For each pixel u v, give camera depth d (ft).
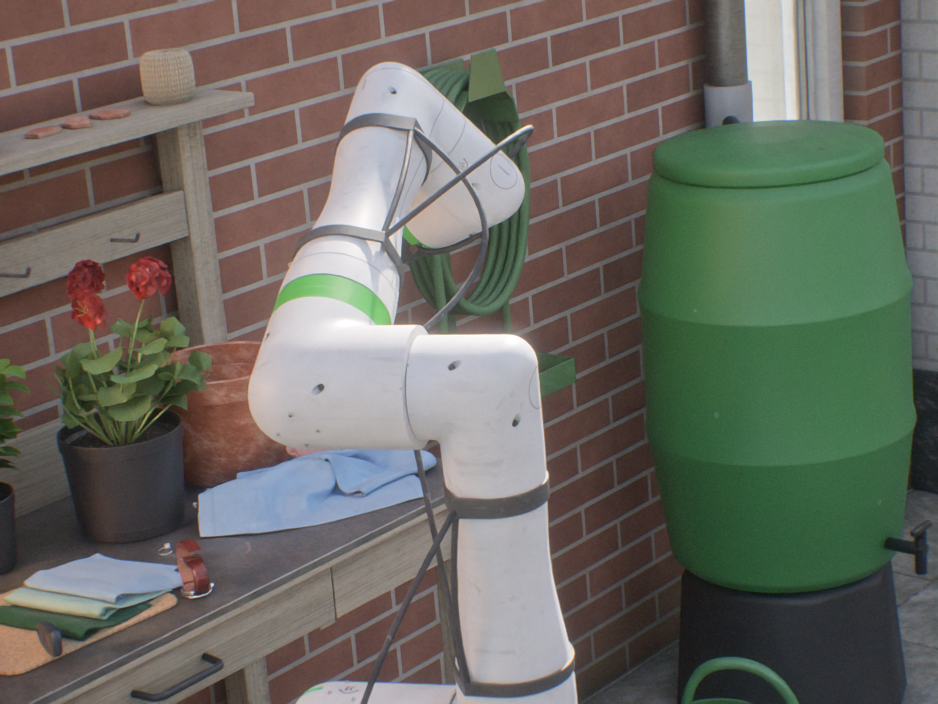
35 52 10.448
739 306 12.827
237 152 11.522
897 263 13.122
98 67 10.748
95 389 9.829
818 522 13.195
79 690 8.671
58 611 9.147
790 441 12.994
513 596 7.436
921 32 16.477
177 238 11.000
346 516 10.057
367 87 8.358
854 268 12.837
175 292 11.312
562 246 13.742
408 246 8.783
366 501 10.211
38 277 10.363
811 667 13.535
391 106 8.238
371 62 12.214
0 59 10.299
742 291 12.807
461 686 7.564
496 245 12.996
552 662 7.537
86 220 10.544
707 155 13.014
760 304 12.789
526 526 7.377
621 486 14.551
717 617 13.722
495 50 12.319
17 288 10.278
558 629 7.565
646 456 14.729
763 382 12.907
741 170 12.710
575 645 14.378
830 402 12.951
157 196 10.900
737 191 12.749
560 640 7.572
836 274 12.791
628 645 14.843
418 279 12.558
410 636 13.087
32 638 9.027
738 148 13.038
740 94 14.464
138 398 9.775
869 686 13.738
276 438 7.435
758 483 13.114
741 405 12.990
